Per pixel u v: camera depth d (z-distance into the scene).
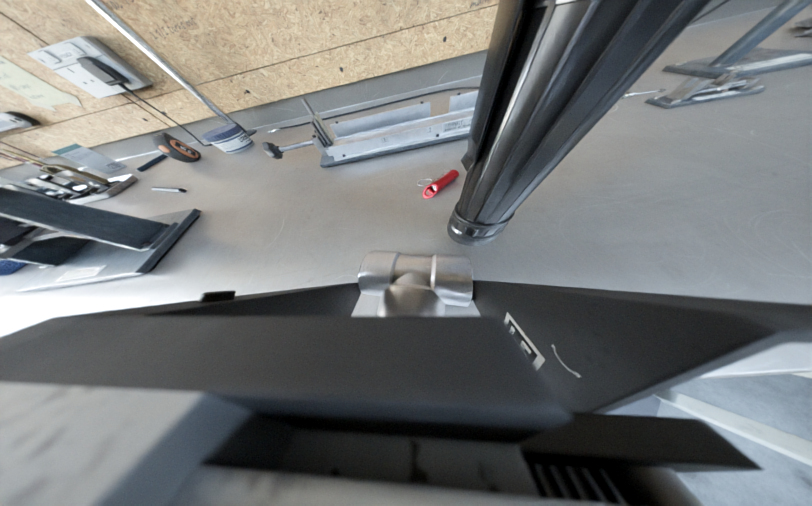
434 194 0.197
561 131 0.052
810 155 0.151
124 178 0.426
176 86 0.428
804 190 0.133
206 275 0.186
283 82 0.443
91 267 0.209
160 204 0.318
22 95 0.412
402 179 0.235
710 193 0.145
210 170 0.384
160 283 0.190
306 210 0.228
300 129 0.461
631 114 0.238
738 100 0.217
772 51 0.267
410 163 0.257
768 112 0.194
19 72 0.377
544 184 0.184
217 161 0.414
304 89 0.461
